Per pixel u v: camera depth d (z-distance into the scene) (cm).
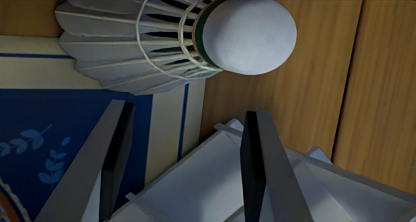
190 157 26.6
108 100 25.3
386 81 31.7
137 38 21.1
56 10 23.4
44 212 9.6
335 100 30.5
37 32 23.4
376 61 31.1
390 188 19.5
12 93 23.5
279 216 10.0
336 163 31.5
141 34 21.2
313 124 30.3
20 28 23.1
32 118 24.1
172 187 26.6
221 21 18.2
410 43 31.8
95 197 10.7
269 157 11.9
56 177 25.1
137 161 26.5
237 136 26.2
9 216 24.6
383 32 30.8
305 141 30.3
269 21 18.3
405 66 32.0
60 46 23.8
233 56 18.3
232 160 27.6
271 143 12.4
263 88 28.5
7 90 23.4
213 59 19.0
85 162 11.1
